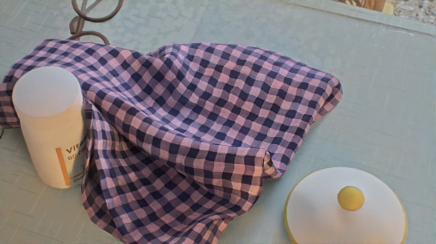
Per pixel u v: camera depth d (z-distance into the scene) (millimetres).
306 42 624
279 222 522
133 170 533
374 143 563
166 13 644
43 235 516
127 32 631
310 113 560
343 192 491
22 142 563
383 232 499
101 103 526
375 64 610
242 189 502
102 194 528
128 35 629
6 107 526
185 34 630
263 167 511
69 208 529
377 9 826
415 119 576
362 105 584
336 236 494
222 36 628
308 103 566
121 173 521
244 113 570
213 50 596
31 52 578
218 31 631
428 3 1726
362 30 632
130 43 623
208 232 495
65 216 525
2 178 544
